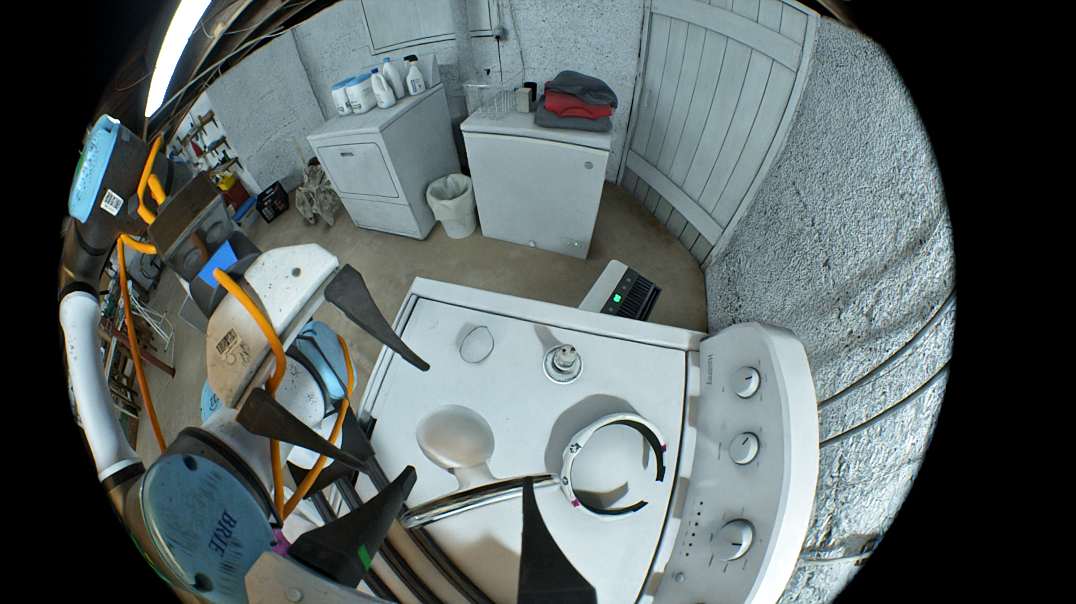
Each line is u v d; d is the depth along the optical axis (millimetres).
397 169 1430
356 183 1603
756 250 1015
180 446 53
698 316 1486
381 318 168
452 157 1945
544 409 391
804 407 198
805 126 536
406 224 1819
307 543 57
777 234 834
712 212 1389
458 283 1740
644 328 444
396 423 390
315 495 300
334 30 1403
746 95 785
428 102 1451
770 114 719
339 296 157
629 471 327
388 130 1245
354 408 1348
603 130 1057
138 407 1027
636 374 405
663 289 1608
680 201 1589
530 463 350
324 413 218
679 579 188
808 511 112
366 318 162
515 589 241
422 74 1387
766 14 356
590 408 385
